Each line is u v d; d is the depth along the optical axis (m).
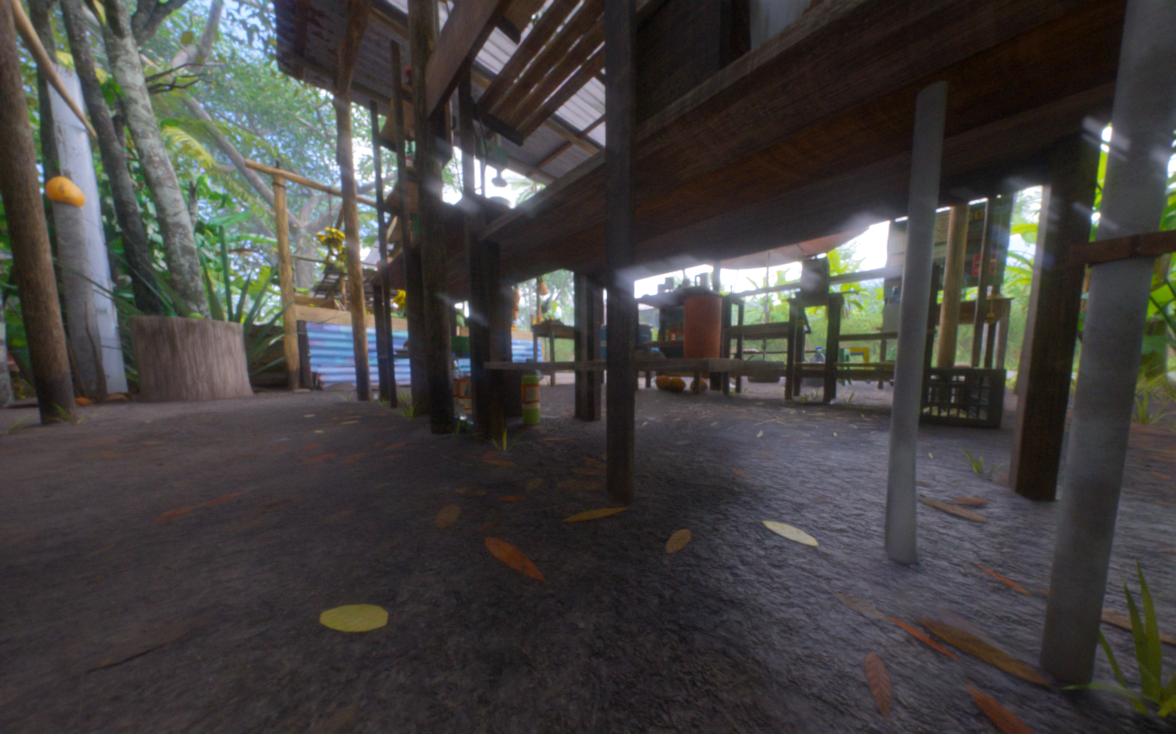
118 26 2.482
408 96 1.397
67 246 2.089
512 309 5.783
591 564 0.391
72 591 0.348
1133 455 0.841
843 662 0.262
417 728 0.215
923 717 0.221
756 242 0.911
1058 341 0.555
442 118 1.048
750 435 1.092
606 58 0.544
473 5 0.757
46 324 1.307
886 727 0.215
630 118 0.494
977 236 2.701
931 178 0.443
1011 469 0.622
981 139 0.545
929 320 1.683
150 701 0.233
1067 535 0.243
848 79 0.429
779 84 0.437
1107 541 0.230
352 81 1.995
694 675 0.251
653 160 0.599
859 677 0.249
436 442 1.004
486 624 0.301
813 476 0.694
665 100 0.512
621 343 0.535
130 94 2.562
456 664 0.261
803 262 2.136
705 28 0.459
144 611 0.319
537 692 0.239
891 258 3.136
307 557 0.408
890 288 3.157
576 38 0.766
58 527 0.486
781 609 0.319
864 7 0.343
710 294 2.615
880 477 0.686
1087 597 0.236
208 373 2.318
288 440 1.044
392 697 0.236
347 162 1.997
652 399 2.217
